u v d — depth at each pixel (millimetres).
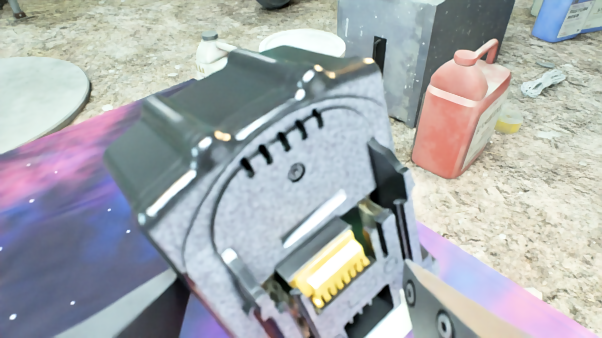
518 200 1317
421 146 1396
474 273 291
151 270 298
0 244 320
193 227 86
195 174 83
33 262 306
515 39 2309
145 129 108
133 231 328
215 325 264
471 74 1152
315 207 106
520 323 261
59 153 411
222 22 2609
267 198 94
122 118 459
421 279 107
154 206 81
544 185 1369
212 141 83
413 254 124
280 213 99
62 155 408
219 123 95
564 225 1231
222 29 2515
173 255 87
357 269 111
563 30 2213
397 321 130
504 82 1282
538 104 1767
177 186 82
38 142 426
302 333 106
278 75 101
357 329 128
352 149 106
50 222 337
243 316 106
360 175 113
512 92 1851
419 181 1397
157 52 2269
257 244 98
